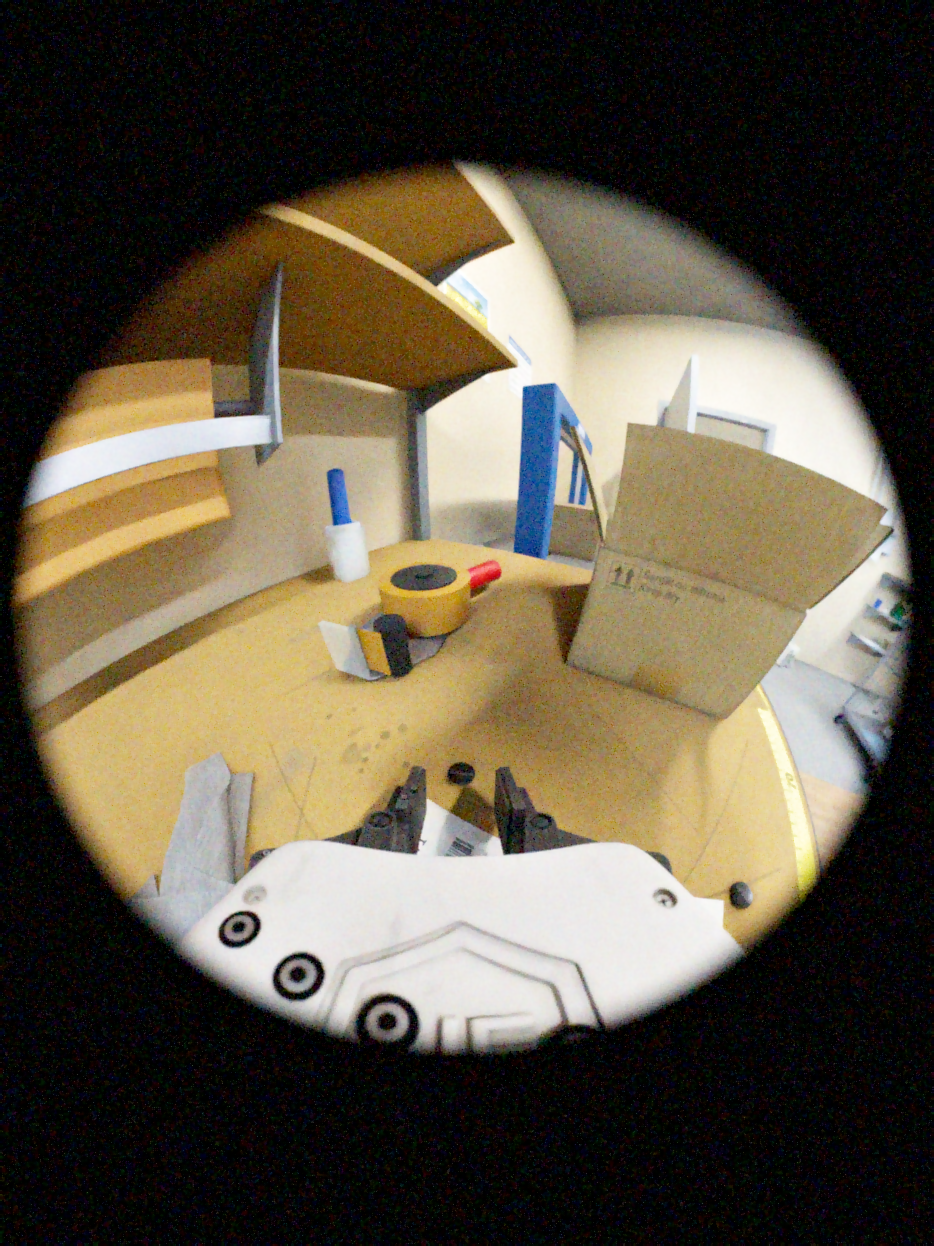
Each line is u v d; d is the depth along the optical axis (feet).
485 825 0.319
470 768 0.413
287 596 1.134
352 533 1.186
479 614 0.969
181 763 0.294
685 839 0.215
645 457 0.302
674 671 0.480
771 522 0.205
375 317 0.558
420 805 0.279
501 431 2.892
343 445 1.364
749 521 0.237
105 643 0.449
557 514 2.739
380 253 0.252
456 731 0.504
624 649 0.554
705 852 0.177
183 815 0.196
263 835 0.241
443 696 0.598
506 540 3.531
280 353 0.621
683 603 0.416
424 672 0.676
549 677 0.650
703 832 0.210
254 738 0.420
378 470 1.686
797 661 3.436
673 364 3.207
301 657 0.708
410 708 0.560
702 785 0.293
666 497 0.325
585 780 0.376
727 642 0.367
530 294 2.055
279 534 1.244
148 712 0.368
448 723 0.524
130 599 0.562
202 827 0.180
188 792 0.229
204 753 0.342
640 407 4.500
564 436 2.346
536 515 1.996
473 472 2.710
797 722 1.999
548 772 0.404
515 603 1.053
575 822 0.305
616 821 0.289
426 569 0.876
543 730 0.497
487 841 0.292
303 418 1.057
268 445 0.569
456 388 1.302
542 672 0.670
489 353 0.925
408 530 2.196
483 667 0.696
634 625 0.513
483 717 0.539
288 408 0.953
